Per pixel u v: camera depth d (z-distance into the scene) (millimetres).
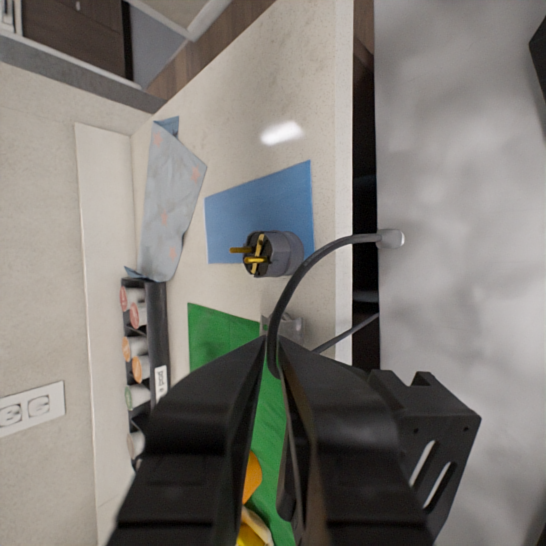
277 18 288
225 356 103
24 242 509
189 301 458
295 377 88
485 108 243
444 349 276
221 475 59
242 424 101
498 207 240
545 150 219
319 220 265
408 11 282
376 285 973
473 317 257
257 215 324
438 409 103
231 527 75
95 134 561
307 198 270
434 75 269
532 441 234
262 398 339
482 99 244
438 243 274
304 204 274
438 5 264
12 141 494
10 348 501
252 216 331
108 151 578
